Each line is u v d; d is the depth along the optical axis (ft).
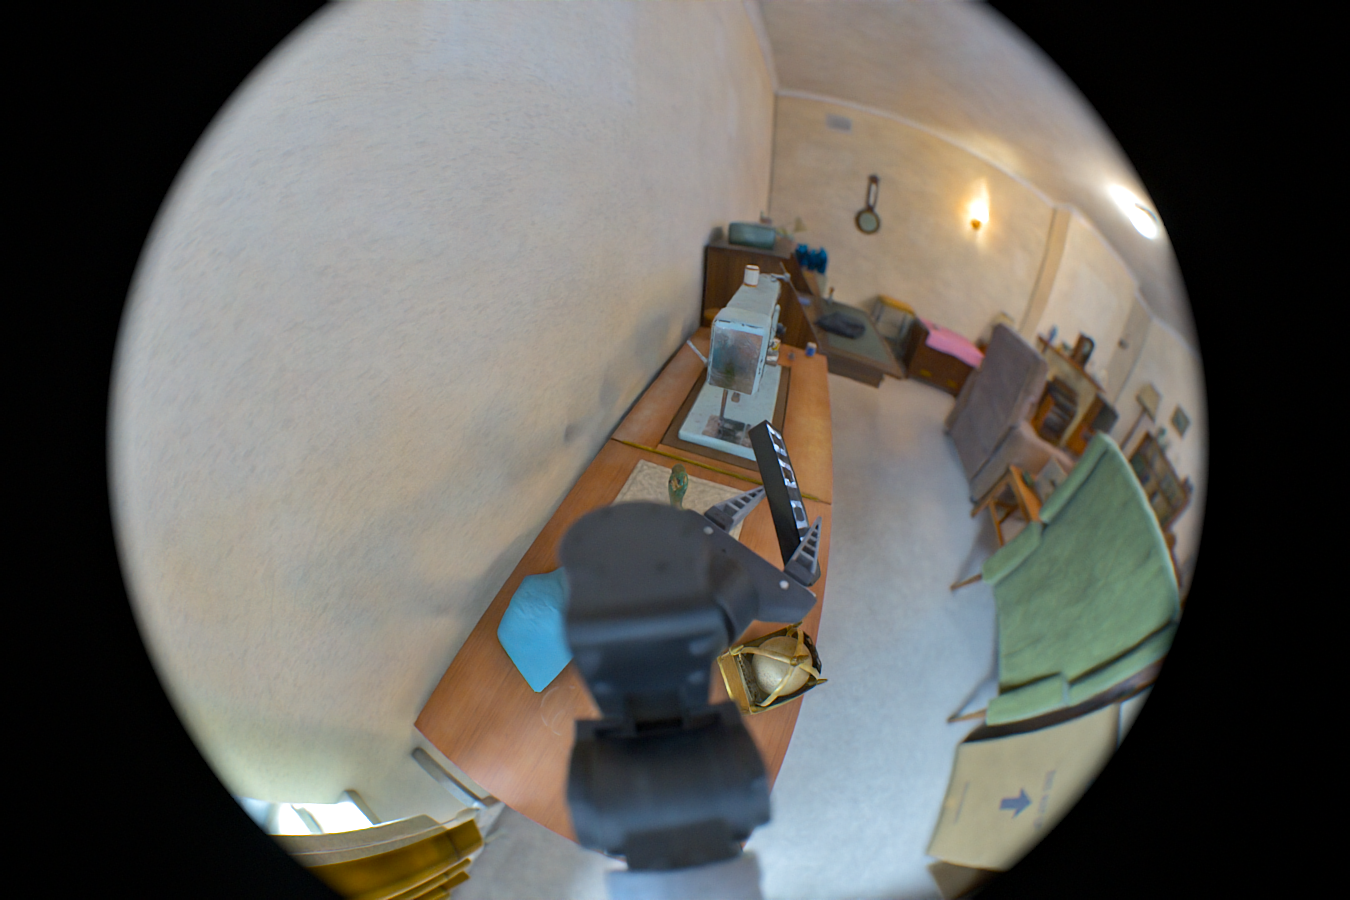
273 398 0.327
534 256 1.019
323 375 0.453
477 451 1.073
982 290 5.470
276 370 0.320
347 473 0.574
